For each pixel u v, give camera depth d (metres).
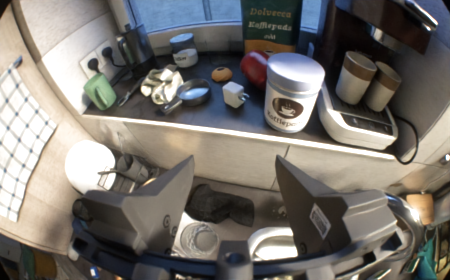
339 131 0.238
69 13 0.228
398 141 0.226
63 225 0.377
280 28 0.301
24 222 0.184
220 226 0.445
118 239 0.050
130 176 0.462
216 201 0.461
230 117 0.323
